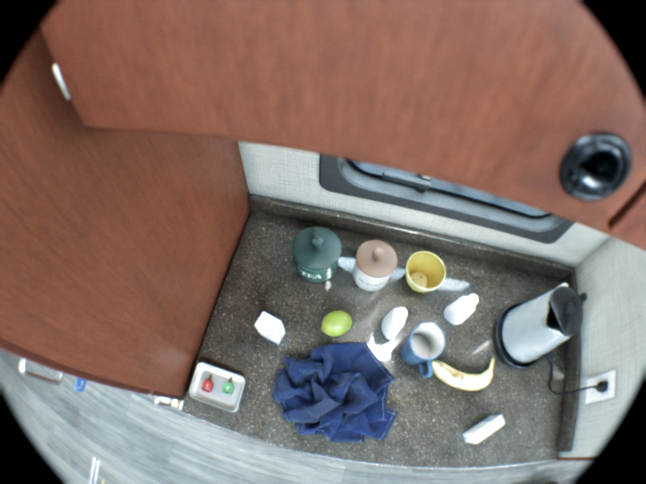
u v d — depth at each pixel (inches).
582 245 26.14
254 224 34.29
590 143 5.08
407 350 25.21
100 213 12.45
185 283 22.99
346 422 23.76
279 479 47.65
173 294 21.31
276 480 47.50
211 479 46.43
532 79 4.70
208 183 23.58
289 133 7.92
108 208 12.99
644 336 14.84
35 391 49.14
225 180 26.64
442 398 25.16
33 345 8.39
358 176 28.66
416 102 6.21
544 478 42.46
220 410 24.38
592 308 24.41
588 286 26.10
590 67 3.76
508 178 7.16
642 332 15.28
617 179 5.42
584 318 25.45
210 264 27.20
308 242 29.42
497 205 27.44
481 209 27.60
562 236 26.20
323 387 25.84
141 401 53.61
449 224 30.09
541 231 26.23
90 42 5.78
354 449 22.94
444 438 23.10
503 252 30.50
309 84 6.49
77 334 11.47
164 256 19.31
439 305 29.93
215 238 27.22
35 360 9.21
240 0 4.86
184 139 18.54
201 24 5.43
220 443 50.89
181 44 5.93
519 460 20.81
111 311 14.26
